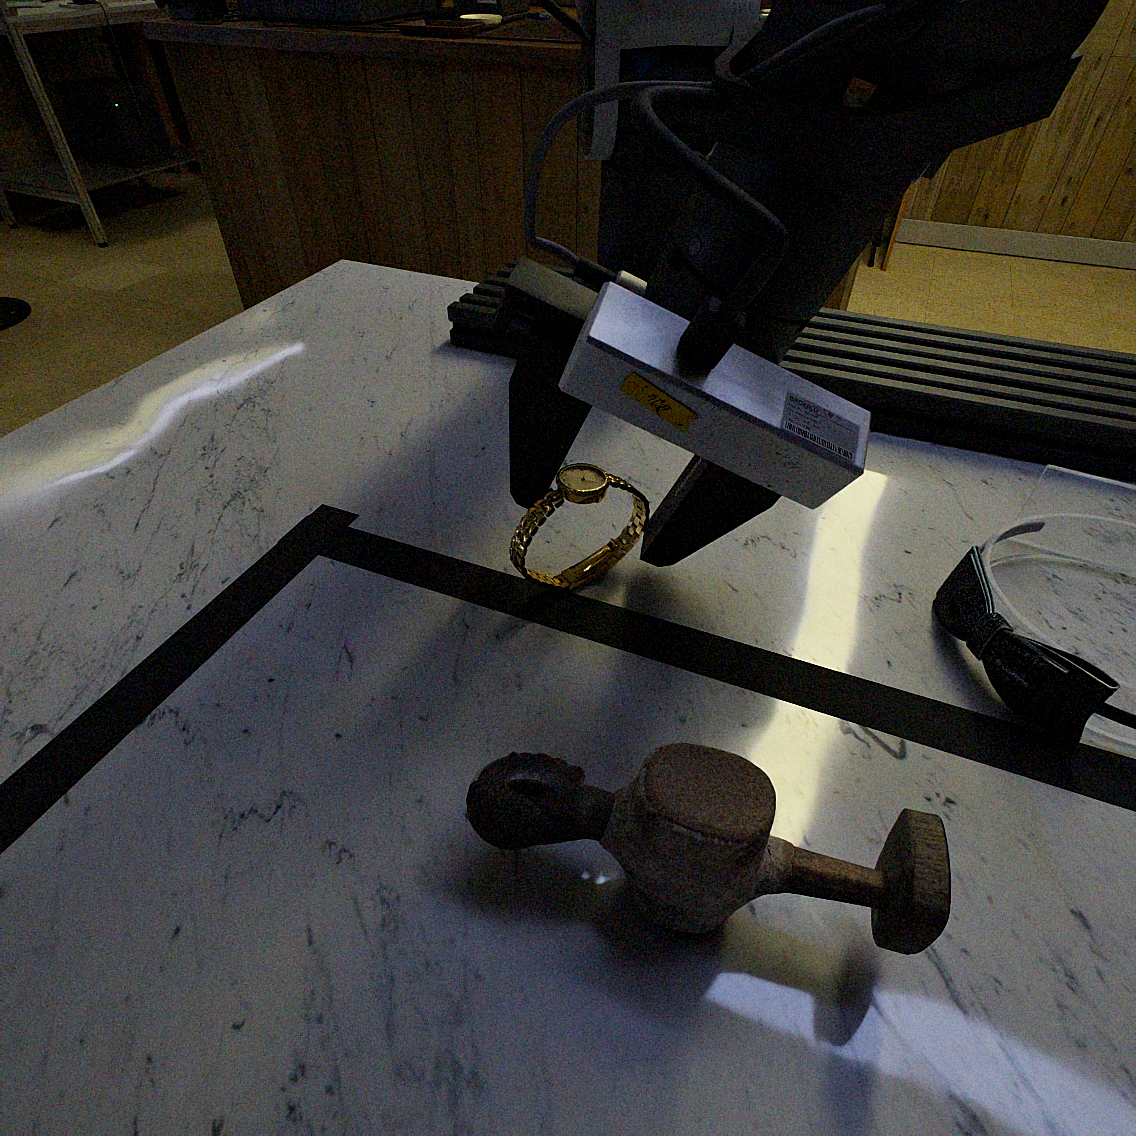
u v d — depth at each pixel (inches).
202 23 76.49
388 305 23.94
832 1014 8.46
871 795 10.55
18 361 98.45
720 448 8.46
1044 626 13.05
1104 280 119.02
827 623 13.11
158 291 116.87
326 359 21.02
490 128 71.51
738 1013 8.46
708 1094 7.89
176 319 108.79
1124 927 9.19
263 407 18.96
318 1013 8.48
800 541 14.84
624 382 7.98
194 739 11.30
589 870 9.72
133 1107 7.83
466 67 69.01
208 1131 7.67
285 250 91.00
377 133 76.59
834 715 11.59
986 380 17.72
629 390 8.06
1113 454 16.31
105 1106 7.84
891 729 11.39
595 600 13.56
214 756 11.07
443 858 9.85
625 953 8.95
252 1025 8.39
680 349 7.84
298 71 75.90
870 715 11.59
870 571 14.15
